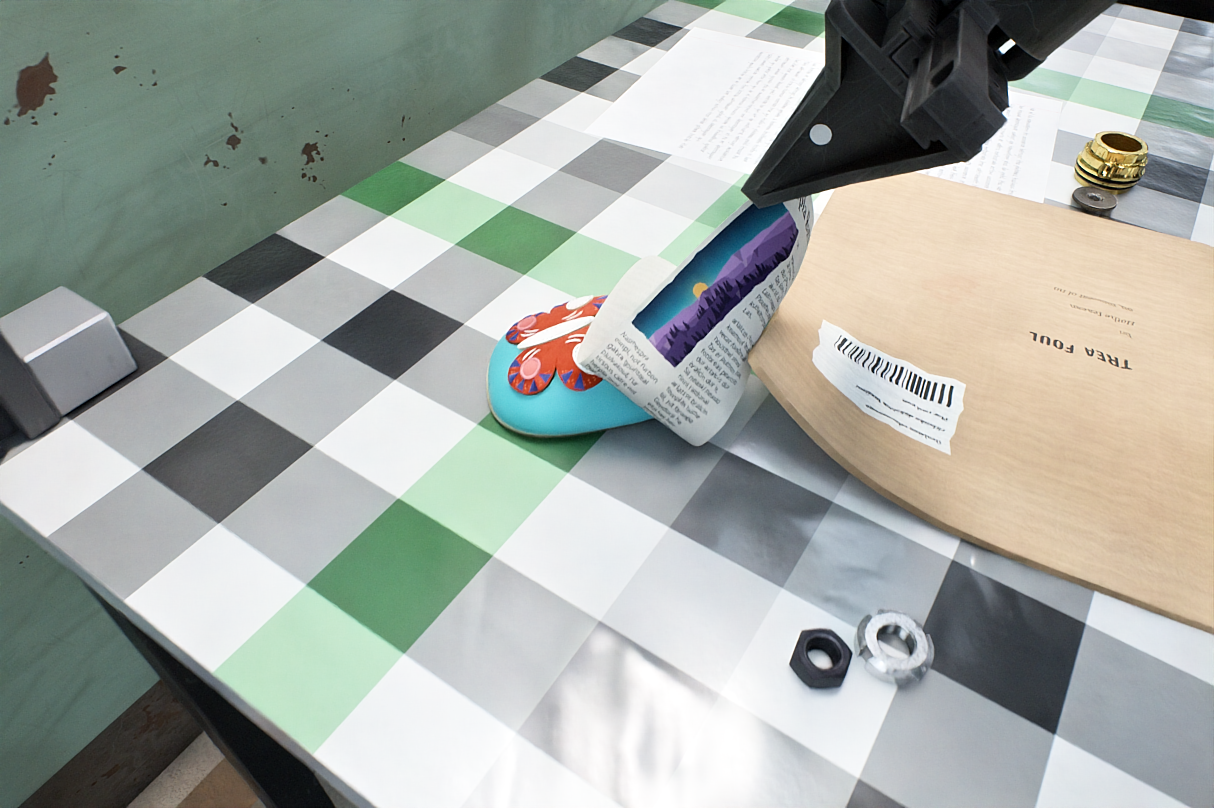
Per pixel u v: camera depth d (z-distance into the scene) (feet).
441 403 1.245
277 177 2.620
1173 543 1.074
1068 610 1.017
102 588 1.051
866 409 1.197
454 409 1.237
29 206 2.030
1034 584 1.042
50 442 1.175
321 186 2.788
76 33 1.959
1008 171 1.765
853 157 0.909
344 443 1.185
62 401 1.196
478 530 1.083
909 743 0.897
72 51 1.968
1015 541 1.070
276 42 2.419
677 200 1.659
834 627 0.994
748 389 1.280
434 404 1.244
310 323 1.370
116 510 1.094
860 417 1.176
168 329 1.352
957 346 1.340
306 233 1.552
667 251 1.535
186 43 2.194
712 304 1.060
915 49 0.732
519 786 0.857
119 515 1.088
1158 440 1.202
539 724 0.903
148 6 2.073
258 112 2.465
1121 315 1.406
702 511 1.112
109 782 3.111
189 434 1.191
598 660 0.958
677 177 1.722
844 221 1.591
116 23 2.025
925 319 1.385
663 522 1.098
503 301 1.421
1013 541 1.069
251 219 2.602
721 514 1.109
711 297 1.059
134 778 3.221
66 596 2.598
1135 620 1.009
